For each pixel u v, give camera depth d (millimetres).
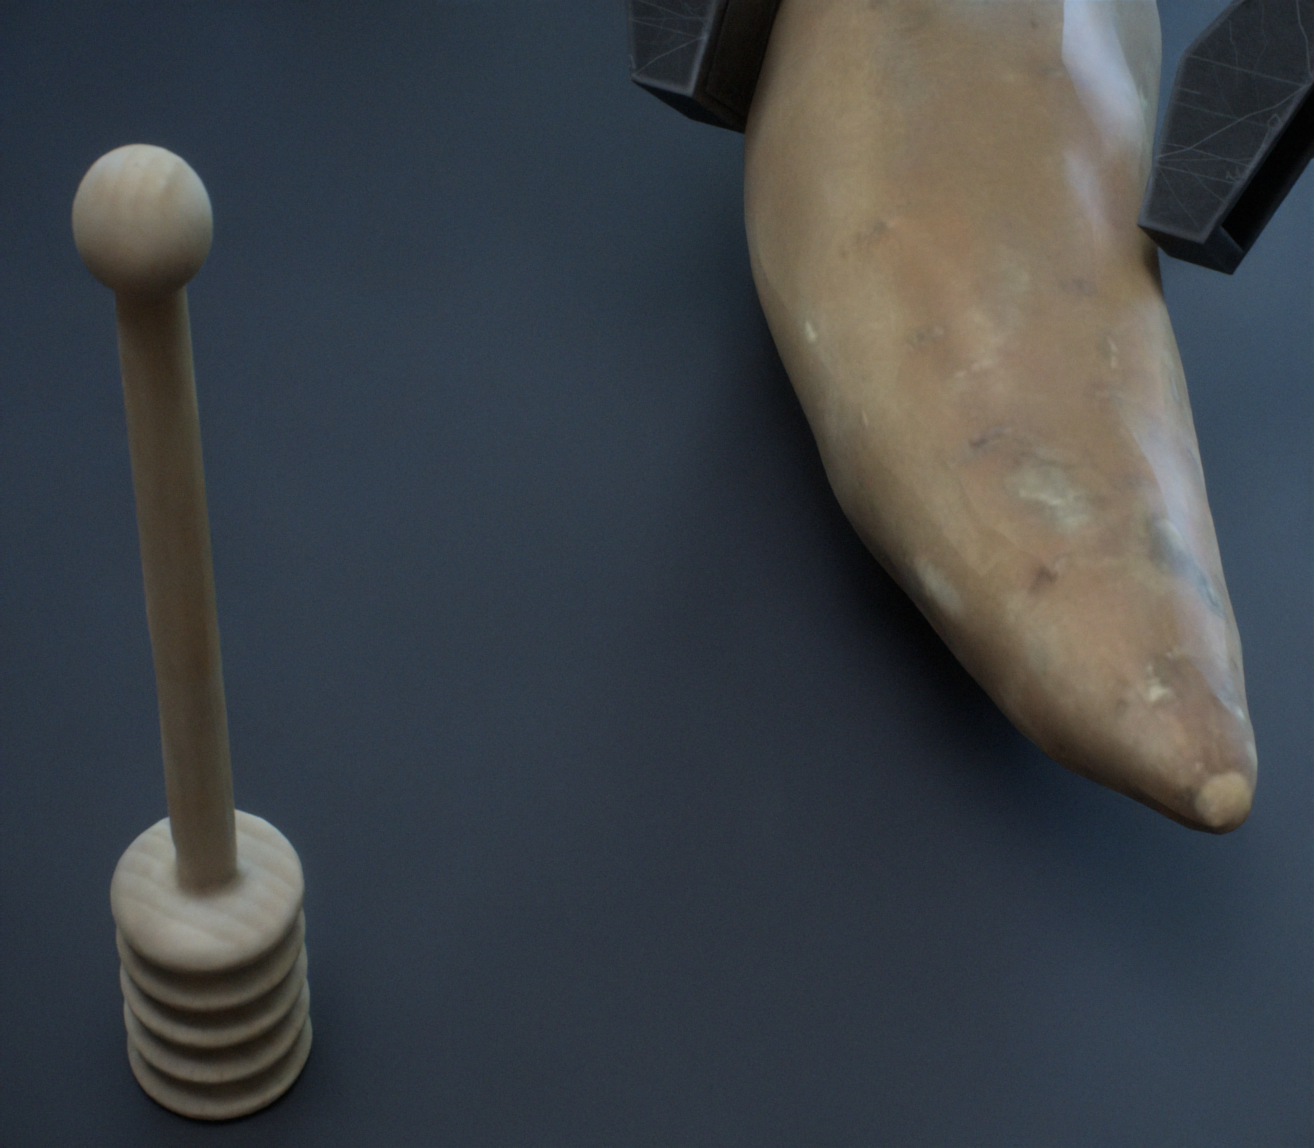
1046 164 395
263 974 338
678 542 416
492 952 368
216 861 332
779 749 393
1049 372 378
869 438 385
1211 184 389
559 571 411
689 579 412
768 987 367
